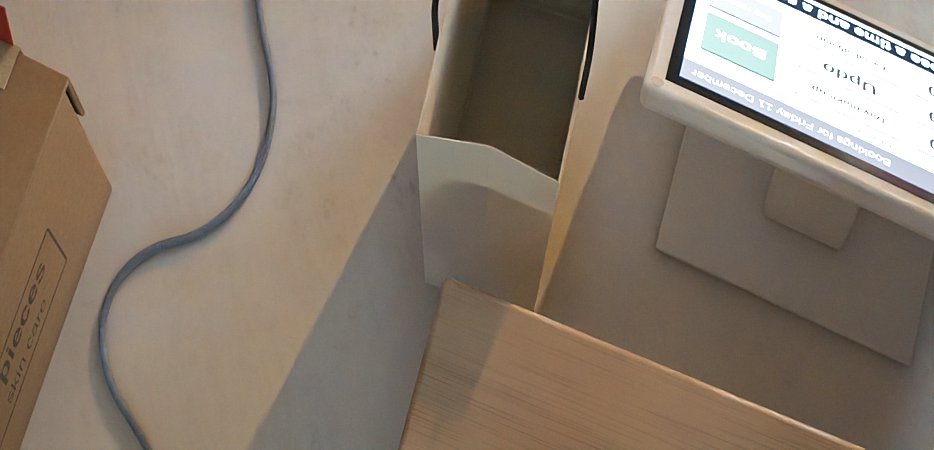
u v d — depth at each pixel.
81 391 0.971
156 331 0.982
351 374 0.976
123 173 1.009
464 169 0.812
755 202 1.000
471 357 0.784
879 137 0.889
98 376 0.974
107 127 1.017
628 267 0.996
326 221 1.002
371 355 0.980
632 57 1.033
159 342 0.980
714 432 0.776
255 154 1.013
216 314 0.985
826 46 0.947
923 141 0.896
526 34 1.036
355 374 0.976
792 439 0.775
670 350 0.983
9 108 0.865
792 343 0.985
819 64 0.928
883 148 0.881
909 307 0.983
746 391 0.976
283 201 1.005
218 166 1.010
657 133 1.020
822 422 0.972
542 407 0.778
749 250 0.992
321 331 0.983
